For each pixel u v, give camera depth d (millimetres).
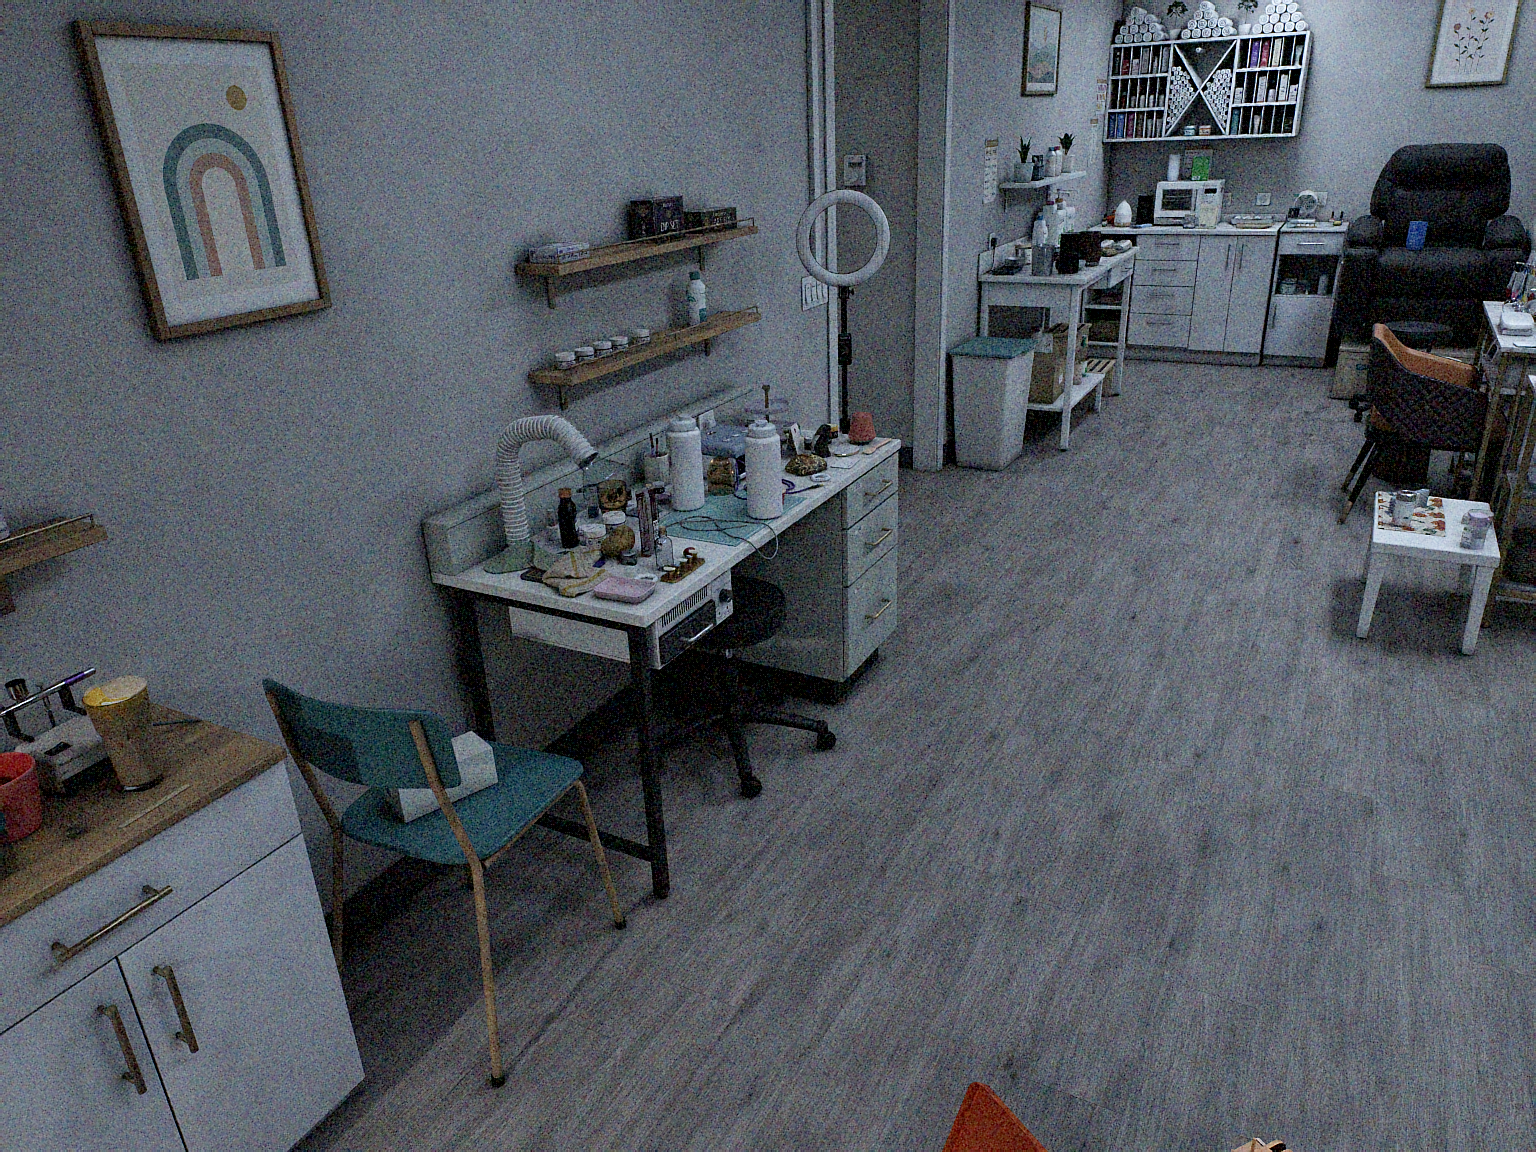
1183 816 2731
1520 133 6597
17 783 1455
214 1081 1682
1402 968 2225
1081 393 5897
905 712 3266
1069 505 4912
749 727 3222
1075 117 6738
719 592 2491
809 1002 2207
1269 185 7341
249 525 2024
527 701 2843
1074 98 6647
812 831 2738
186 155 1793
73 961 1449
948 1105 1964
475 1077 2066
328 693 2253
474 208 2398
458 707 2611
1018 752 3036
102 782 1613
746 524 2636
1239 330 7238
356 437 2211
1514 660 3406
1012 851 2630
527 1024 2184
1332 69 6933
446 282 2360
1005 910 2437
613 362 2720
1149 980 2224
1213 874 2521
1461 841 2595
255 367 1982
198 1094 1660
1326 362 7352
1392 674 3356
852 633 3201
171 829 1547
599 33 2673
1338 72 6924
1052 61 6069
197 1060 1648
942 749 3066
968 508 4931
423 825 2062
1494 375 4235
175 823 1551
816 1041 2113
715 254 3306
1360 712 3157
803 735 3168
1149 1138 1884
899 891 2512
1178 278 7302
